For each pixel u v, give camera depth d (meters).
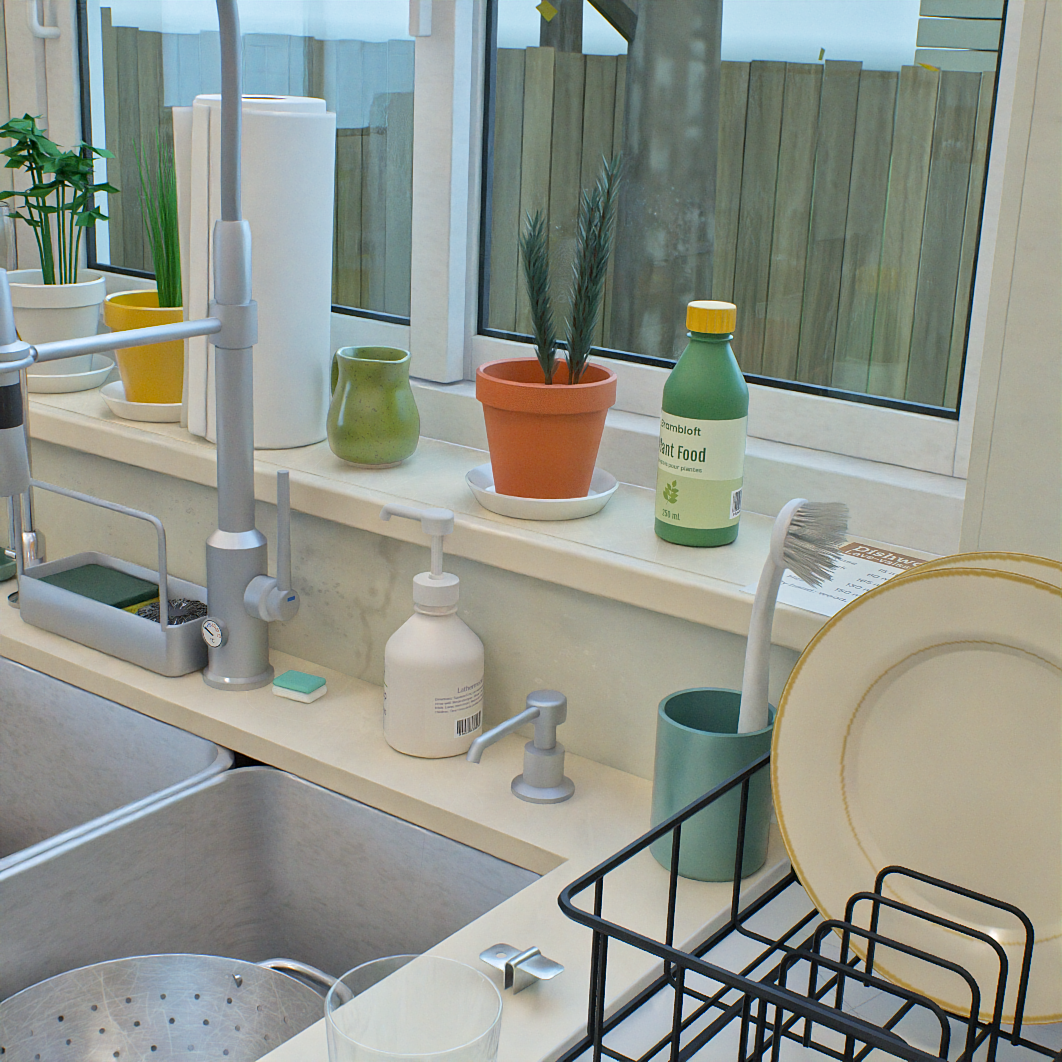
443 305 1.373
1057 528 0.927
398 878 1.130
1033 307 0.908
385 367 1.267
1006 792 0.809
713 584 1.061
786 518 0.935
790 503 0.943
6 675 1.368
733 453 1.119
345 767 1.144
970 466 0.950
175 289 1.429
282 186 1.283
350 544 1.273
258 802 1.187
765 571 0.959
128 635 1.298
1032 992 0.799
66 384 1.506
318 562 1.299
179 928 1.158
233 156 1.165
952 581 0.799
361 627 1.286
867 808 0.855
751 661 0.980
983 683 0.810
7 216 1.495
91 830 1.084
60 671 1.320
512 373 1.237
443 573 1.157
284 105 1.268
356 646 1.294
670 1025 0.857
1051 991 0.793
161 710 1.251
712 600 1.056
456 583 1.151
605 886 0.999
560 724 1.097
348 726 1.210
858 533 1.172
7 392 1.040
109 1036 1.063
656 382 1.303
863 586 1.065
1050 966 0.794
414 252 1.380
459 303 1.383
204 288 1.320
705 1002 0.826
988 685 0.809
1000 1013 0.765
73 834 1.081
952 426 1.160
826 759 0.855
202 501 1.368
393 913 1.140
